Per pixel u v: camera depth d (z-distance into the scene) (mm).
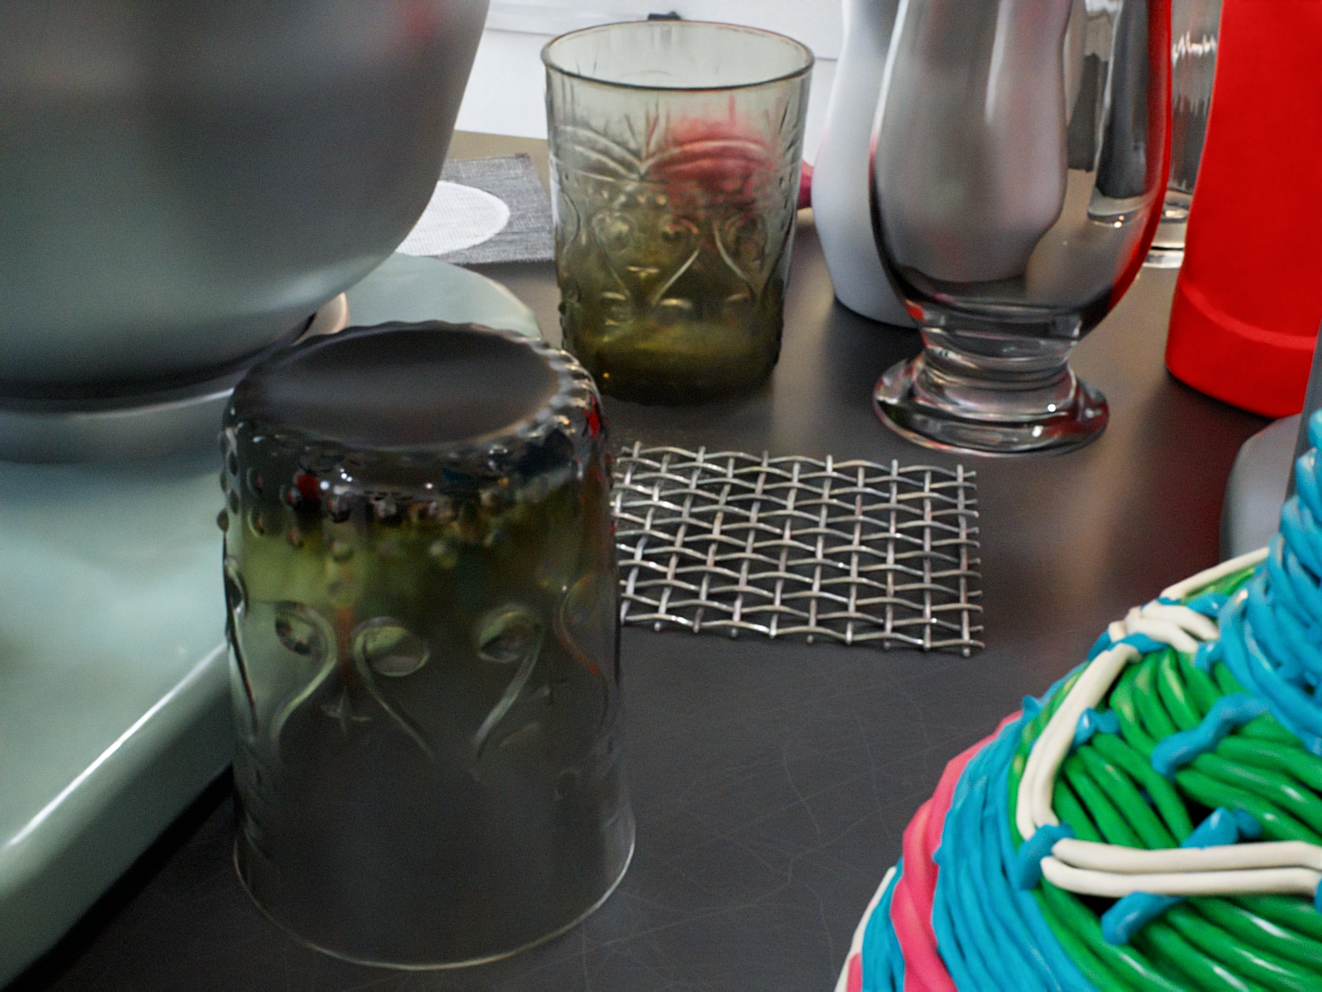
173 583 391
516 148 781
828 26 1931
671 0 1967
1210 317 554
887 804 382
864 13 565
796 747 400
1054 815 150
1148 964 131
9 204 375
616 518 488
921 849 164
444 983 334
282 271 414
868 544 480
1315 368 349
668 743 401
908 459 525
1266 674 137
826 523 489
